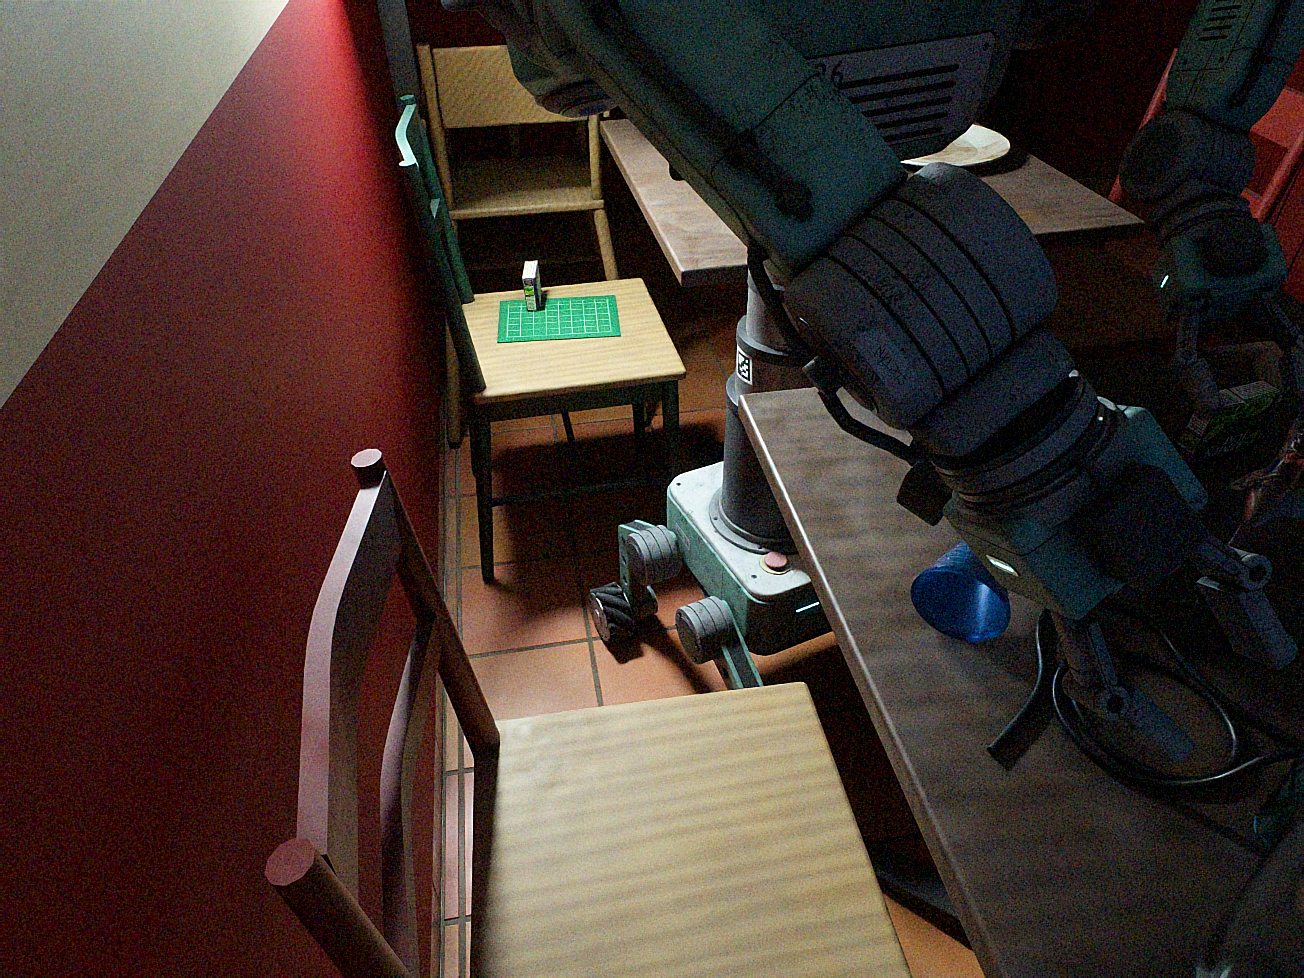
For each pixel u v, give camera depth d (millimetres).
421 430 1760
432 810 1327
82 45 476
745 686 1272
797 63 330
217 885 513
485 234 3274
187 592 517
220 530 582
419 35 2898
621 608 1647
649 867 870
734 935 819
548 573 1857
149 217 532
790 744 979
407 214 2014
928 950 1256
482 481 1677
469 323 1758
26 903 339
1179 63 735
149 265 522
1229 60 694
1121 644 714
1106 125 3533
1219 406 660
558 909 839
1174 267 696
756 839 892
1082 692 373
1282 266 672
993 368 322
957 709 665
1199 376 671
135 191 517
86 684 397
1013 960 525
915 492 422
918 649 711
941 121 967
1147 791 611
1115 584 339
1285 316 673
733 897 846
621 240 3223
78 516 407
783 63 332
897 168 321
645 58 346
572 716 1011
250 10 838
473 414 1591
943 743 641
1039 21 996
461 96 1797
